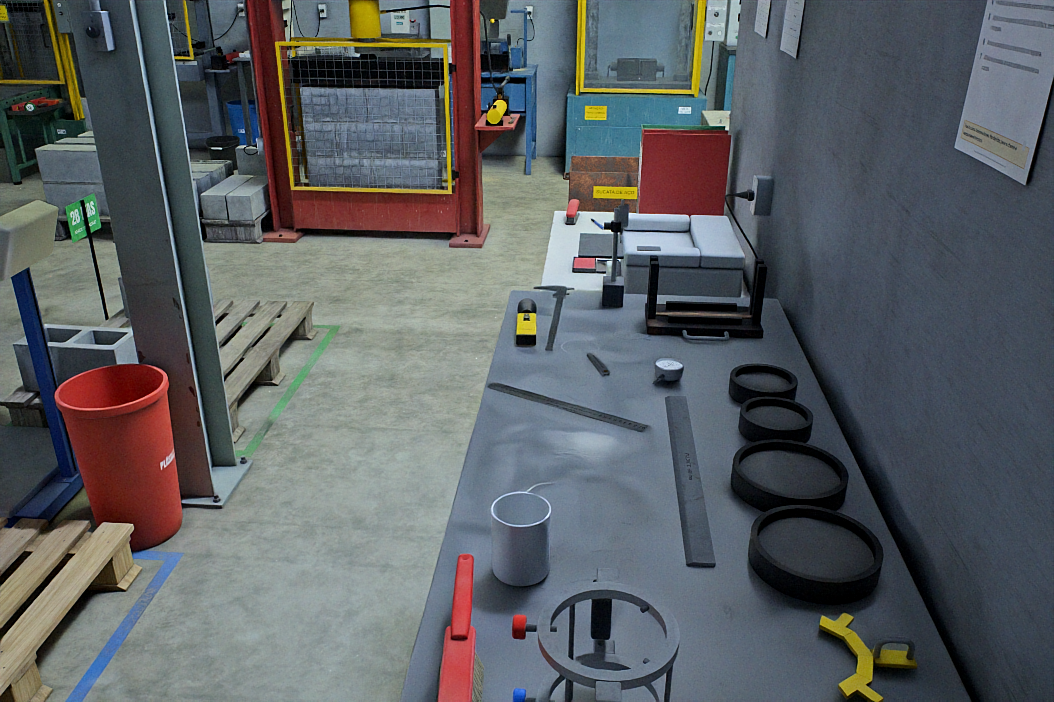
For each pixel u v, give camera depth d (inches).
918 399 49.44
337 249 208.59
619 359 72.46
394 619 94.82
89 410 95.63
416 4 282.76
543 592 46.46
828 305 69.00
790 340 76.06
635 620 44.57
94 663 88.85
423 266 197.90
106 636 92.33
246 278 190.43
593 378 69.28
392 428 132.01
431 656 42.27
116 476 100.02
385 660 89.40
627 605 45.58
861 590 45.70
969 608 41.96
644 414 64.03
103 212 212.09
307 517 111.54
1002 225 40.05
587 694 40.17
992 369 40.50
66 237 215.54
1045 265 36.10
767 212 93.27
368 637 92.35
